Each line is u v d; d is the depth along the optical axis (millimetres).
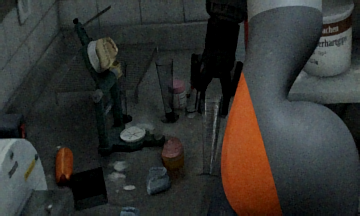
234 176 1532
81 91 2691
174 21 2978
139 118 2604
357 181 1540
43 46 2906
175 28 2967
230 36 2013
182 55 2947
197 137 2462
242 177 1523
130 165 2379
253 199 1520
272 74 1538
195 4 2945
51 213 1740
